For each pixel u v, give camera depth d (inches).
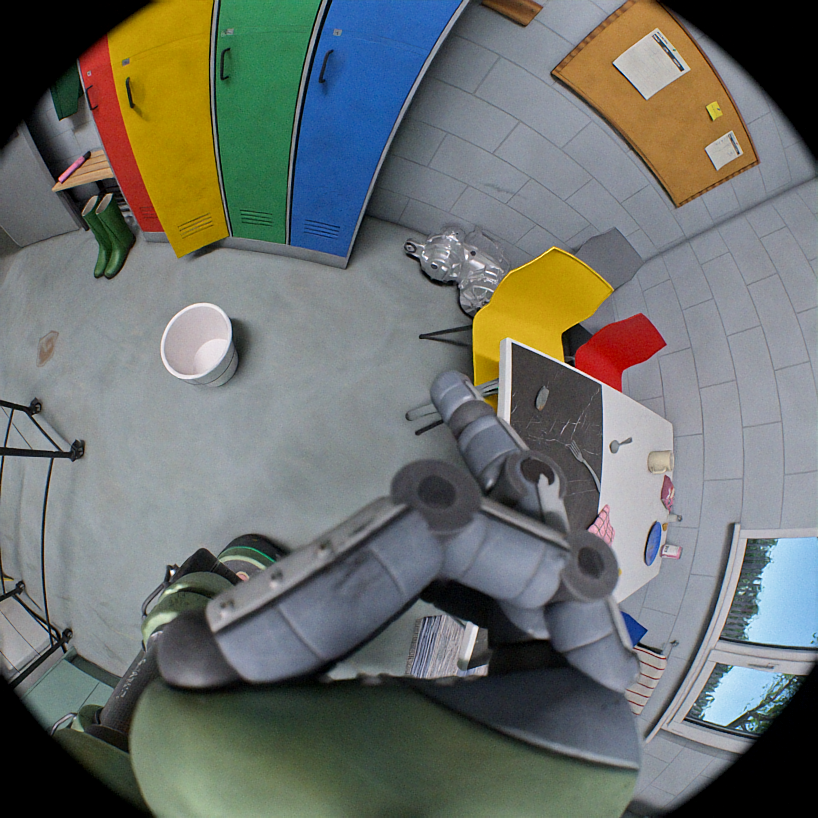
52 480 20.78
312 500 41.09
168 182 19.03
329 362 45.27
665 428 34.91
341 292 47.73
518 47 11.28
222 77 8.75
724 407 26.81
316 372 44.27
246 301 41.24
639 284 46.69
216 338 38.52
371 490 44.68
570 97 16.91
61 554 18.44
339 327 46.71
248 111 15.08
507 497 2.71
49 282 20.87
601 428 25.57
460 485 2.03
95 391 28.12
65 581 17.10
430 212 49.99
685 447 34.32
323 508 41.49
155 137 11.32
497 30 9.23
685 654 17.49
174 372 27.20
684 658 17.13
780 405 14.86
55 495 20.65
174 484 33.05
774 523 12.34
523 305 34.66
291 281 44.60
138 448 31.15
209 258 39.09
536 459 2.90
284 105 15.53
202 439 36.03
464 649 16.97
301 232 38.45
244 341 40.47
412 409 49.31
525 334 37.95
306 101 15.54
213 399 37.52
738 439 23.22
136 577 26.40
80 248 25.04
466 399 3.94
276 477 39.64
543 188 37.19
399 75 12.98
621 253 41.63
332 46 8.89
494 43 11.65
